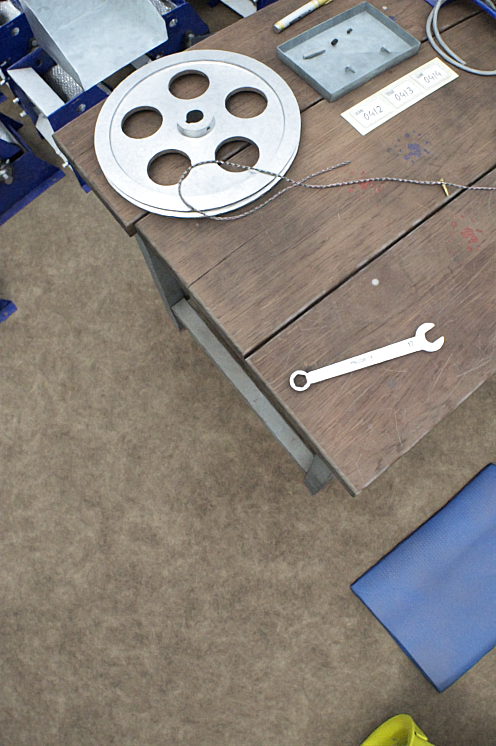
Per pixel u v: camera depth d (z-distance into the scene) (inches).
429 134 35.49
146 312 68.55
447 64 37.02
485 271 33.15
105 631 59.99
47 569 61.66
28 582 61.30
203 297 33.02
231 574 61.40
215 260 33.54
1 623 60.13
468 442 64.25
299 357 32.10
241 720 57.43
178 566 61.68
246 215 34.20
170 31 65.41
